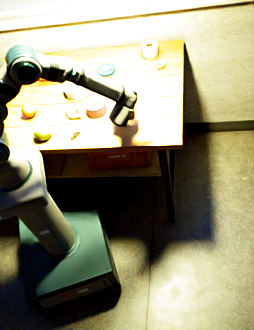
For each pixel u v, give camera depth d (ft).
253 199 7.044
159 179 7.775
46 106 5.913
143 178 7.873
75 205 6.545
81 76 3.791
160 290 6.264
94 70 6.299
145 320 5.996
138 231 7.073
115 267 6.339
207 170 7.688
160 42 6.463
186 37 6.435
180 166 7.891
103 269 5.660
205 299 6.029
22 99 6.158
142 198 7.546
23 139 5.506
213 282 6.181
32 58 3.406
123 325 6.011
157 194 7.539
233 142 8.037
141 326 5.948
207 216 6.998
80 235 6.128
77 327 6.131
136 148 5.021
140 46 6.502
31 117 5.806
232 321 5.739
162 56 6.185
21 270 7.013
